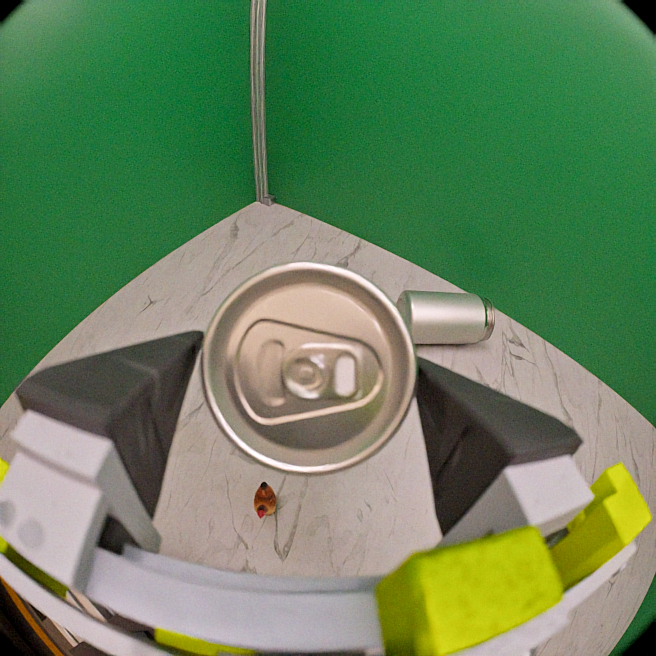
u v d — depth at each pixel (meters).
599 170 0.210
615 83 0.111
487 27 0.176
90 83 0.198
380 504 0.268
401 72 0.291
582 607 0.130
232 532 0.242
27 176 0.201
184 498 0.258
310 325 0.085
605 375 0.350
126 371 0.055
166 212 0.439
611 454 0.277
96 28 0.134
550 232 0.311
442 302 0.352
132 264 0.433
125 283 0.438
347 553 0.236
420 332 0.352
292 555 0.232
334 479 0.284
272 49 0.351
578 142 0.210
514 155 0.282
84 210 0.309
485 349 0.394
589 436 0.301
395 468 0.293
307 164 0.492
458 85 0.263
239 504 0.261
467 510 0.055
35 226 0.249
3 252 0.216
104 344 0.366
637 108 0.108
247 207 0.590
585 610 0.123
